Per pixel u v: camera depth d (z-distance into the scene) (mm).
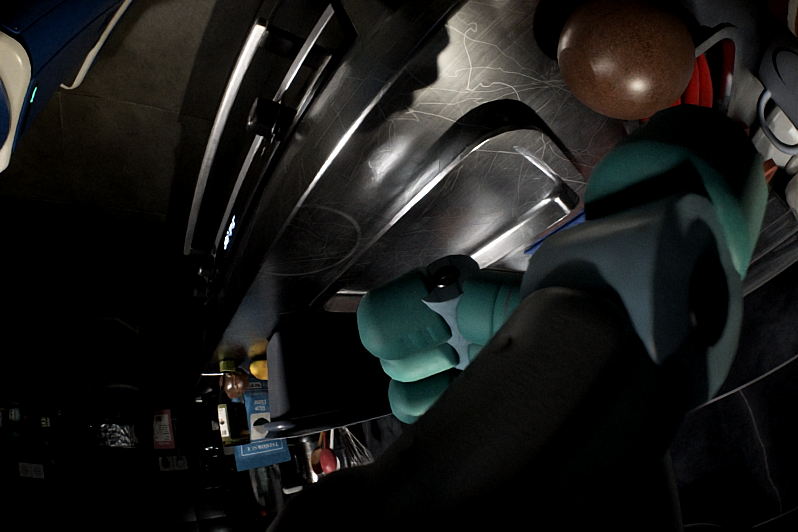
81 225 1030
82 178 833
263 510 867
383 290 76
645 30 60
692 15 76
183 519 1130
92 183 879
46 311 772
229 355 459
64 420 775
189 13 537
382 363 93
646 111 84
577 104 148
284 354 368
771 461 176
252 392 654
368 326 74
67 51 218
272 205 224
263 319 347
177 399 1010
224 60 713
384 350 74
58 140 640
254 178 298
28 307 712
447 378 96
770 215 242
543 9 92
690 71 66
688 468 312
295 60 249
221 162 673
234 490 960
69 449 899
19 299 687
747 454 224
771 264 244
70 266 912
